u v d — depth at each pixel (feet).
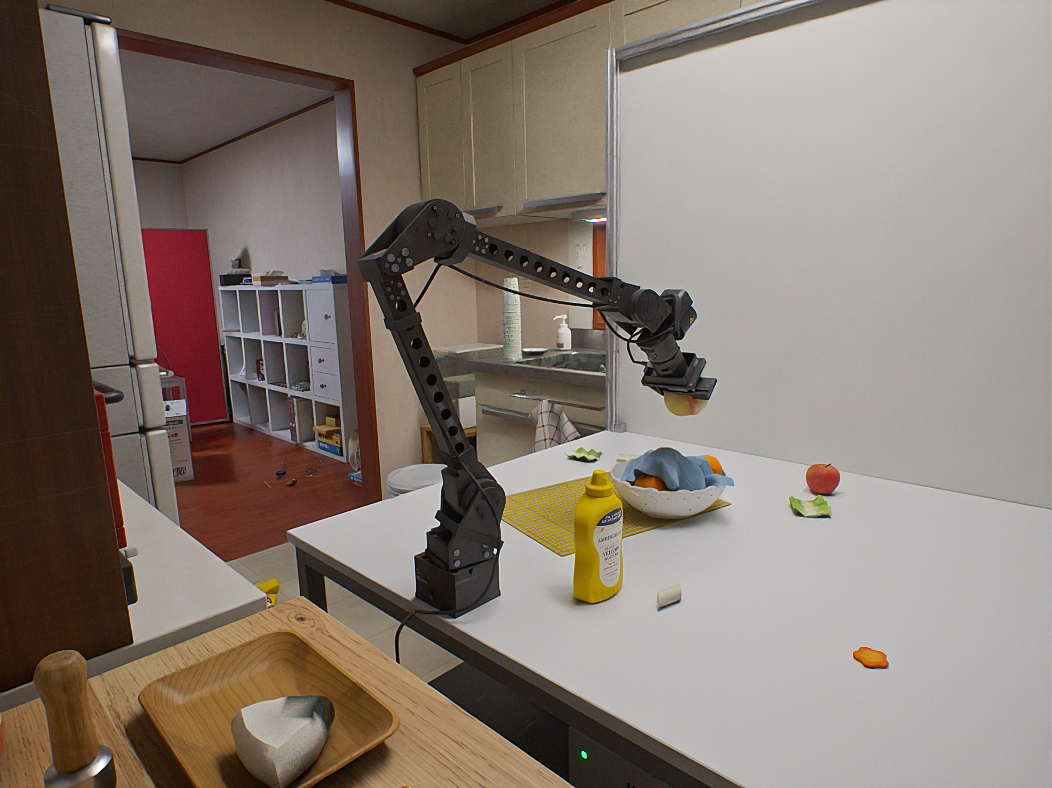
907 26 4.186
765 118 4.921
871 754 2.033
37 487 1.595
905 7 4.177
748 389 5.362
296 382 15.173
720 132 5.188
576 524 2.970
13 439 1.548
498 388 8.338
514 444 8.286
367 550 3.671
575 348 9.727
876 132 4.411
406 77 9.861
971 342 4.214
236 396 17.793
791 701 2.299
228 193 18.248
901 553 3.476
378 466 10.290
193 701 1.524
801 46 4.660
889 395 4.613
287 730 1.275
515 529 3.933
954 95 4.069
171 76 12.054
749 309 5.249
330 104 13.807
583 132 7.874
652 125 5.605
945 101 4.108
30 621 1.615
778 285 5.053
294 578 8.380
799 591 3.091
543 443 7.379
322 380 13.850
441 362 10.358
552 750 4.223
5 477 1.545
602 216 8.272
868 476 4.786
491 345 10.713
